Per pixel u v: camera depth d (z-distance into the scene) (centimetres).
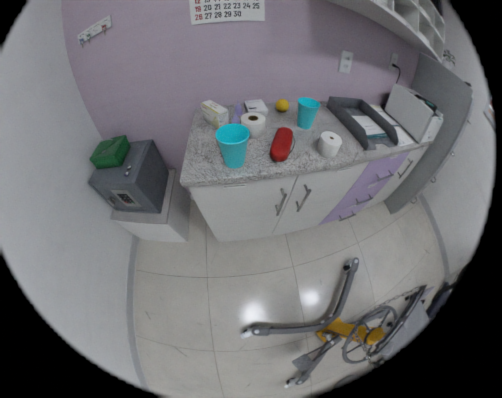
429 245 52.6
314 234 102.3
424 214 81.2
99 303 32.5
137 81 61.4
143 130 80.5
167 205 82.4
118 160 62.7
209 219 66.7
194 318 59.2
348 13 44.1
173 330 49.1
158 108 73.1
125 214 75.7
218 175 44.2
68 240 36.0
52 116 37.0
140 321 48.3
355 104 72.5
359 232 95.2
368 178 62.0
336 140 44.6
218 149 52.2
